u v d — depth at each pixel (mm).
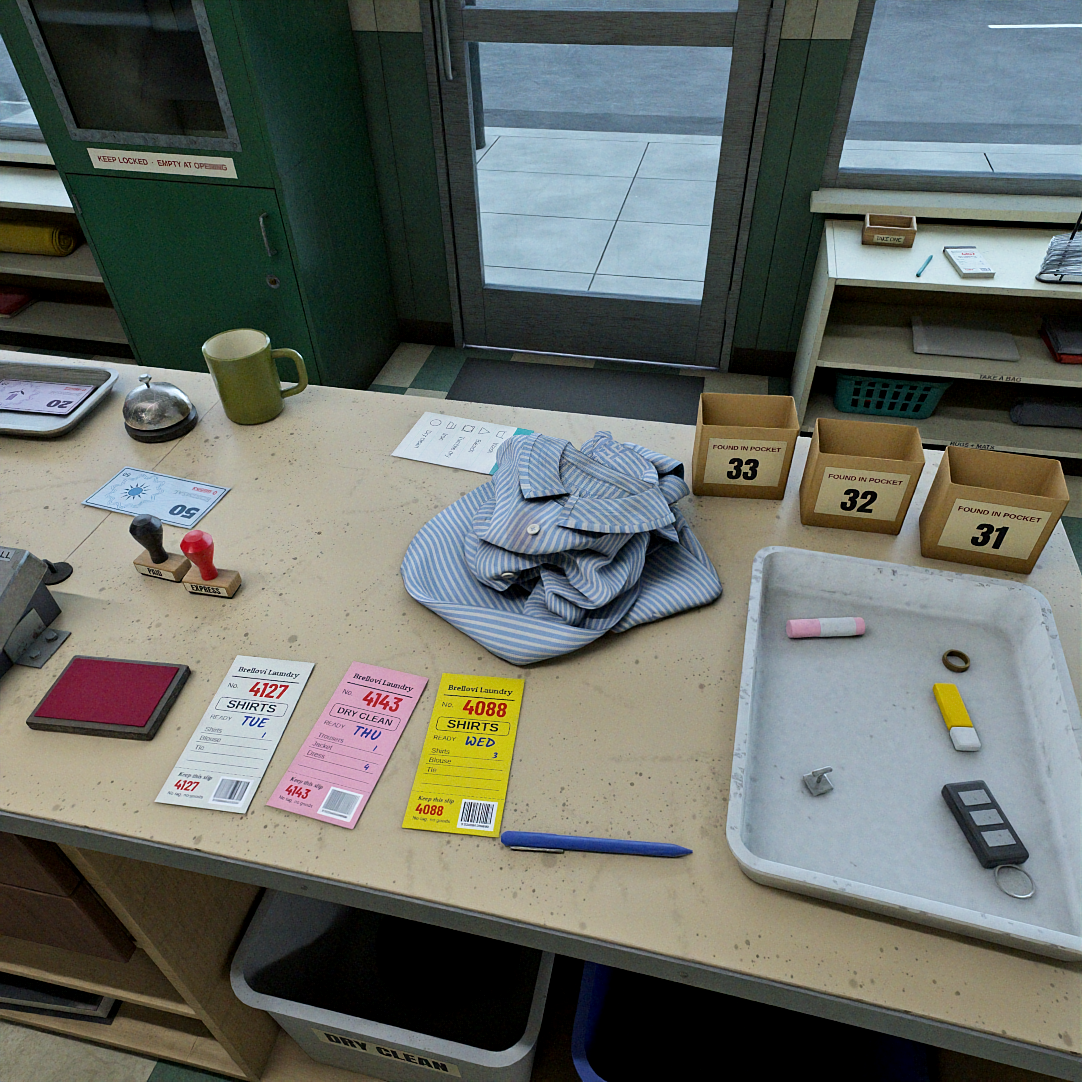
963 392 2557
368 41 2441
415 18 2373
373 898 603
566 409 2717
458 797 646
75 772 675
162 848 629
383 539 879
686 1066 1222
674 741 681
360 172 2588
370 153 2640
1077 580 809
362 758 675
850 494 840
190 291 2437
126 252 2399
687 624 777
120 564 859
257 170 2141
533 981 1311
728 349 2812
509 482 809
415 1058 1074
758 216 2513
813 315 2373
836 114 2324
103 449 1015
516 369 2918
